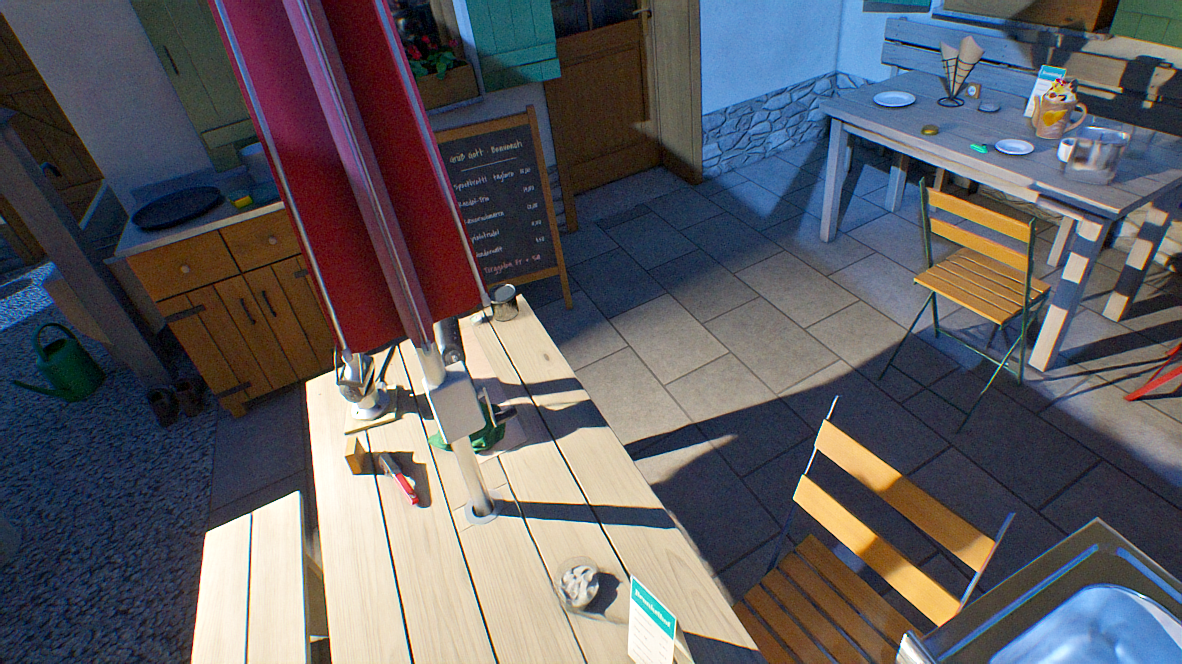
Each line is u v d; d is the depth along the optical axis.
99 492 2.600
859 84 4.285
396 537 1.329
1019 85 3.254
